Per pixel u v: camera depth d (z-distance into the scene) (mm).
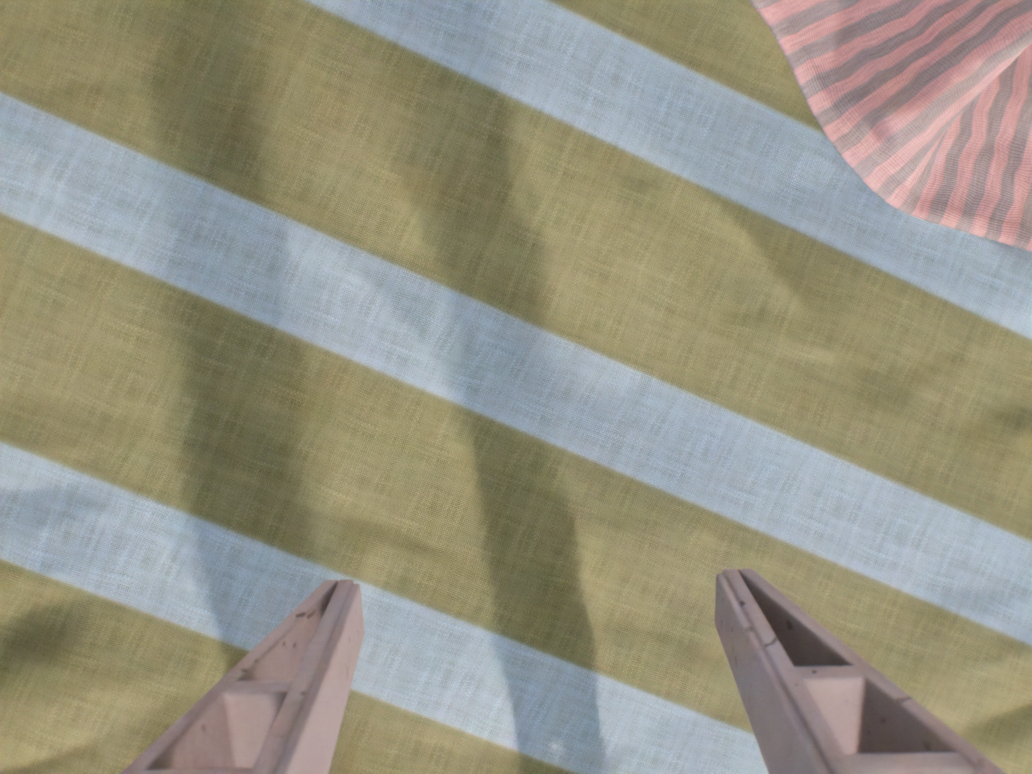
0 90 208
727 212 228
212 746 96
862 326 233
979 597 240
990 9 214
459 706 225
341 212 217
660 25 225
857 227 232
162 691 216
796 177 230
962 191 233
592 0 223
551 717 227
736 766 233
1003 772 80
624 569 228
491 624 225
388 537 221
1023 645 242
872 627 237
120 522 214
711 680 232
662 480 229
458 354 222
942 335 236
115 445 213
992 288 237
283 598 219
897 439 236
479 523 224
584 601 227
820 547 234
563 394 225
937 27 221
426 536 222
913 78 218
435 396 221
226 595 217
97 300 212
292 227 216
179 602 216
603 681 229
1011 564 240
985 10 215
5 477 211
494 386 223
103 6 210
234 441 216
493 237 222
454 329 221
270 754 86
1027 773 243
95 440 213
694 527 230
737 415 230
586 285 225
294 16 215
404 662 223
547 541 226
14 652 212
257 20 214
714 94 227
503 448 224
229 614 218
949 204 233
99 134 211
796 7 226
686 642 231
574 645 228
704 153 227
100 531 213
